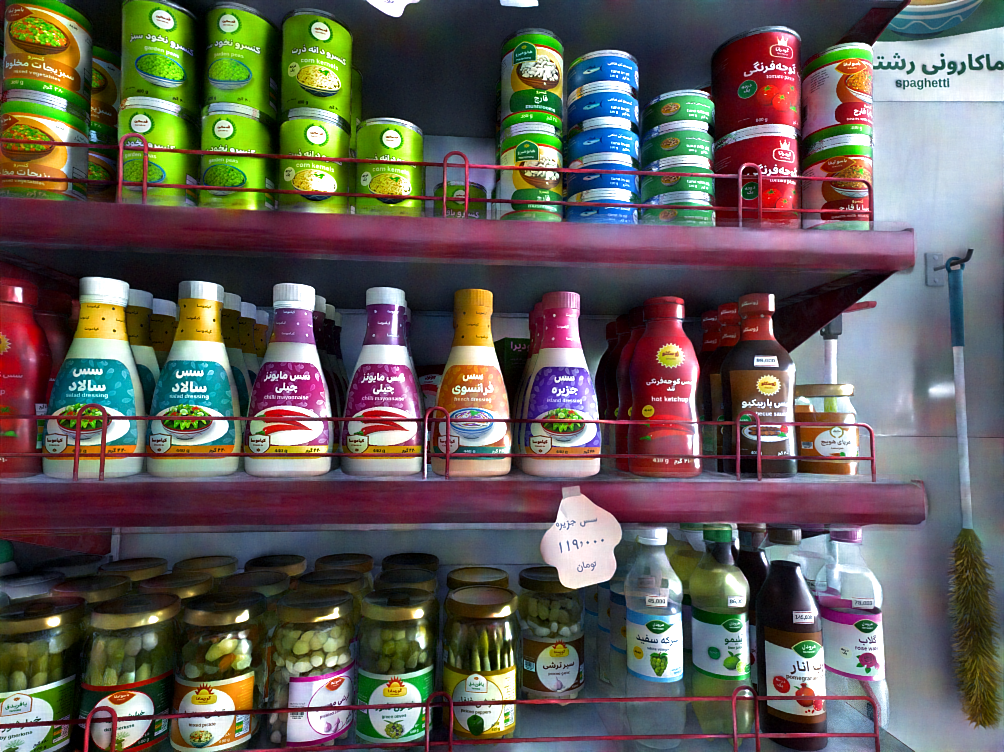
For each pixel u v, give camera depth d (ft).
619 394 2.436
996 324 3.700
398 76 2.744
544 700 2.028
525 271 2.348
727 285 2.567
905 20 3.781
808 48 2.539
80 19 2.177
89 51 2.218
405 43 2.508
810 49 2.545
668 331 2.213
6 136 2.058
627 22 2.368
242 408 2.269
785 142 2.273
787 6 2.288
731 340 2.453
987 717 3.315
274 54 2.239
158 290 2.796
